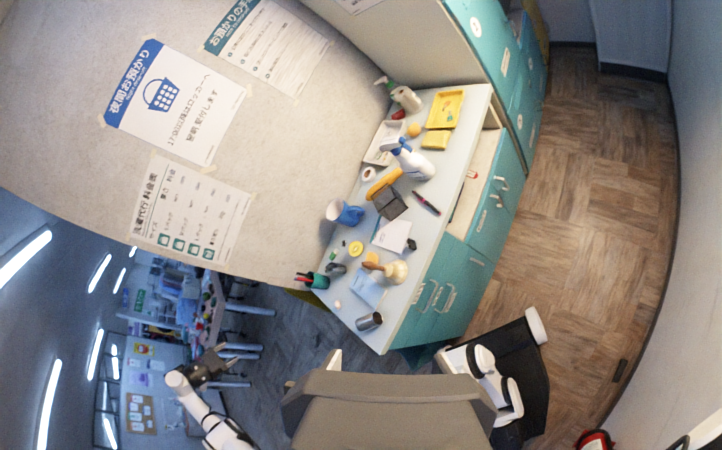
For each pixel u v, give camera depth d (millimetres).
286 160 842
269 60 685
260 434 2312
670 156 601
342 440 70
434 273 789
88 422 1028
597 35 749
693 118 328
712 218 233
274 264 918
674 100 503
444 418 83
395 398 99
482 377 683
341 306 874
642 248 700
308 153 888
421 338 883
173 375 542
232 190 746
